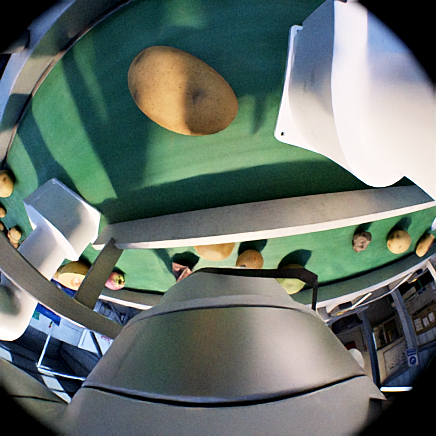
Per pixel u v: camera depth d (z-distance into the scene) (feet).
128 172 0.574
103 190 0.648
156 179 0.586
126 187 0.625
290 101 0.317
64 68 0.238
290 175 0.504
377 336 5.505
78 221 0.659
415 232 0.506
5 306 0.187
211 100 0.257
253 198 0.593
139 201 0.670
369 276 0.852
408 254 0.685
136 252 0.960
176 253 0.898
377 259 0.767
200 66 0.216
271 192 0.564
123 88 0.349
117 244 0.611
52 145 0.481
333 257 0.783
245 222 0.508
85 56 0.231
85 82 0.309
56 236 0.554
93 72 0.288
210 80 0.233
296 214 0.468
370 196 0.405
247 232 0.470
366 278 0.857
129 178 0.593
